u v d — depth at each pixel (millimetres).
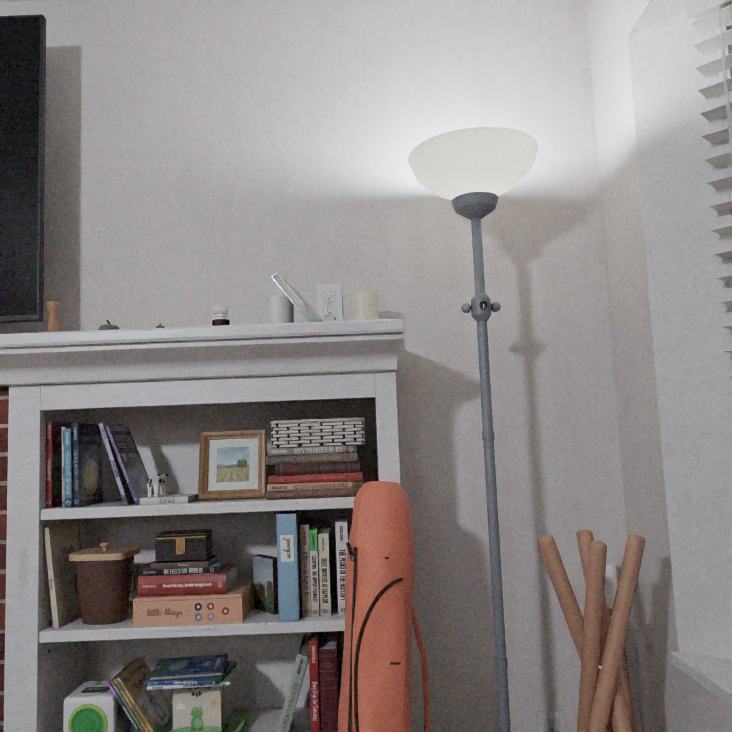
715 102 1635
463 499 1948
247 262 2021
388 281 2014
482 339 1701
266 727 1739
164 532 1724
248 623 1619
